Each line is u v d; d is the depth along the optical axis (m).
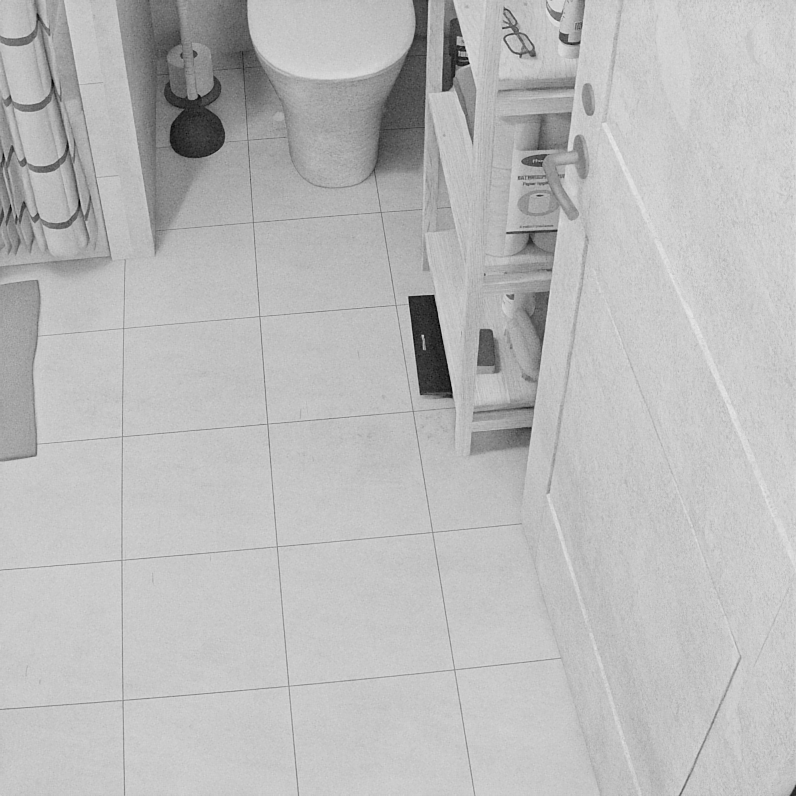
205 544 2.633
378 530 2.658
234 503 2.694
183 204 3.237
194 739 2.373
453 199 2.516
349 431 2.811
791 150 1.228
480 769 2.344
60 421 2.819
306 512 2.683
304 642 2.500
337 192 3.266
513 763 2.351
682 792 1.848
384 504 2.697
